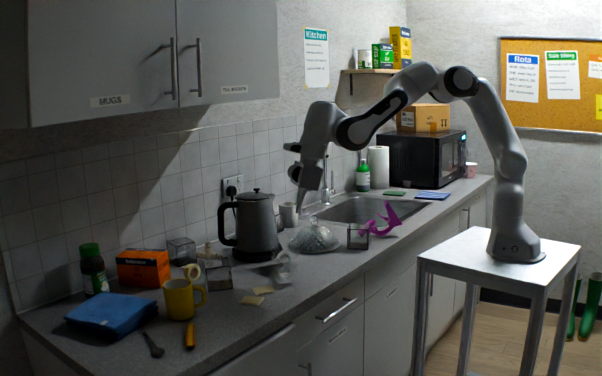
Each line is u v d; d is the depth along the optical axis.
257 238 1.694
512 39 2.800
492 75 2.937
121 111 1.176
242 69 1.520
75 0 1.013
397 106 1.472
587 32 2.520
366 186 2.681
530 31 2.728
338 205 2.456
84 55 1.062
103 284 1.391
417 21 3.143
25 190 1.261
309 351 1.517
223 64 1.450
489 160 3.066
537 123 2.825
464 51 3.007
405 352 2.197
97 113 1.117
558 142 2.777
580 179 2.736
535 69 2.758
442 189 2.694
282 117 2.209
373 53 2.696
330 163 2.568
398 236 1.926
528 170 2.926
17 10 0.948
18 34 0.957
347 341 1.715
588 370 2.262
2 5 1.005
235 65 1.493
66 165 1.371
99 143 1.472
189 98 1.358
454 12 2.983
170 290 1.244
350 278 1.597
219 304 1.372
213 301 1.391
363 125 1.431
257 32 1.555
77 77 1.056
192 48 1.342
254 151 2.080
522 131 2.900
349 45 2.624
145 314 1.248
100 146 1.468
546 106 2.769
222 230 1.699
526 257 1.570
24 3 0.921
